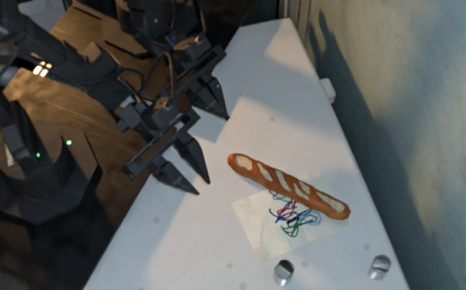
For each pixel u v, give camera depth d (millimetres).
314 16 1453
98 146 1080
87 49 864
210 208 1052
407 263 1224
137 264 996
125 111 909
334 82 1432
